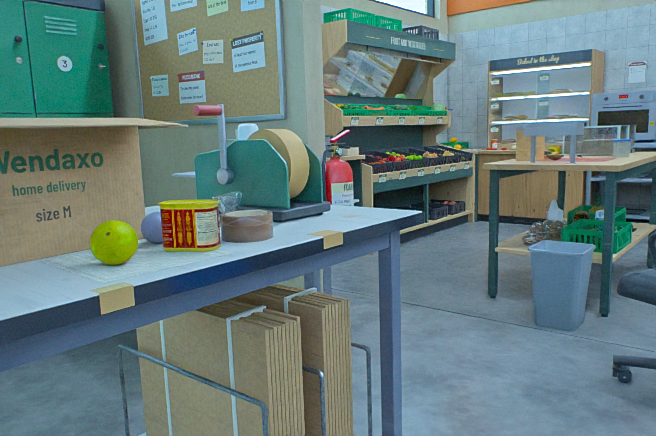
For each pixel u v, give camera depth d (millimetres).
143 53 2974
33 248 928
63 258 933
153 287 777
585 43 5869
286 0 2301
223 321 1219
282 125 2419
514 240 3594
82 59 2934
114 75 3214
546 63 5769
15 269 869
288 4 2297
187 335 1317
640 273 2144
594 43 5815
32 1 2741
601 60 5694
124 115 3208
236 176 1335
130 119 1016
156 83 2936
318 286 2466
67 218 970
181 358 1347
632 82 5641
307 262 1097
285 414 1205
